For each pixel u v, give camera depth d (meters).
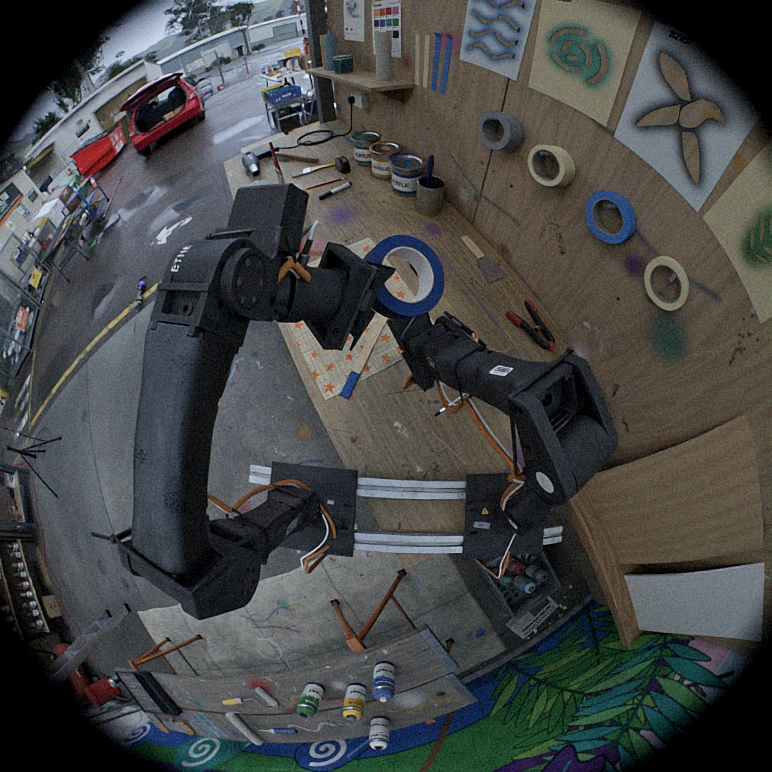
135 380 1.651
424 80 0.578
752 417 0.233
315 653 1.150
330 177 0.978
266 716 0.502
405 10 0.320
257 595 1.261
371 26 0.463
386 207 0.909
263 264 0.187
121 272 2.022
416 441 0.671
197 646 1.063
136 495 0.140
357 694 0.543
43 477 1.284
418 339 0.485
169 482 0.142
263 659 1.100
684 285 0.325
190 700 0.453
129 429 1.536
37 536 1.002
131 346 1.742
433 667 0.648
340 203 0.918
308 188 0.949
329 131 1.137
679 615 0.372
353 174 0.982
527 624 1.196
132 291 1.923
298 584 1.301
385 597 1.054
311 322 0.342
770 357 0.167
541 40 0.208
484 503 0.573
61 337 1.811
